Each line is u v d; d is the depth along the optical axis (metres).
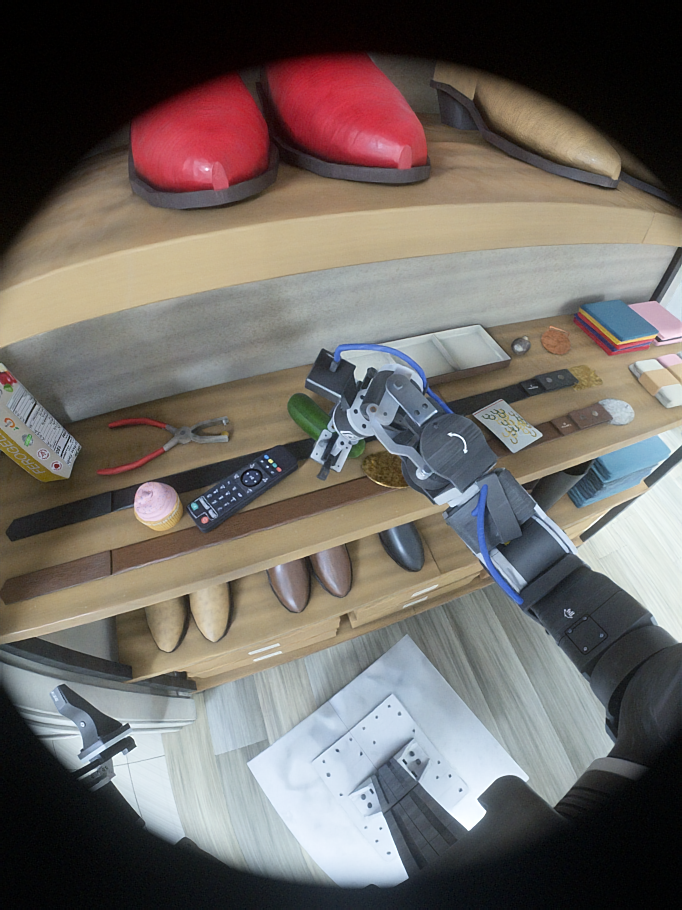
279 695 1.159
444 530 0.974
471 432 0.345
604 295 0.827
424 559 0.916
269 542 0.487
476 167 0.243
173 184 0.169
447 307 0.706
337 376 0.382
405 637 0.843
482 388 0.671
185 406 0.627
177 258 0.164
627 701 0.176
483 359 0.714
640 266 0.782
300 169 0.224
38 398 0.542
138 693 0.813
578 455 0.586
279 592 0.836
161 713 0.886
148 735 1.061
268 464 0.534
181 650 0.784
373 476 0.544
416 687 0.782
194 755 1.040
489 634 1.286
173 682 0.941
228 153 0.162
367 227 0.185
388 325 0.693
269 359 0.661
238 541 0.487
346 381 0.383
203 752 1.047
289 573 0.838
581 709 1.134
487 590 1.380
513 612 1.332
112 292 0.164
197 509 0.489
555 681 1.191
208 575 0.459
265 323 0.601
